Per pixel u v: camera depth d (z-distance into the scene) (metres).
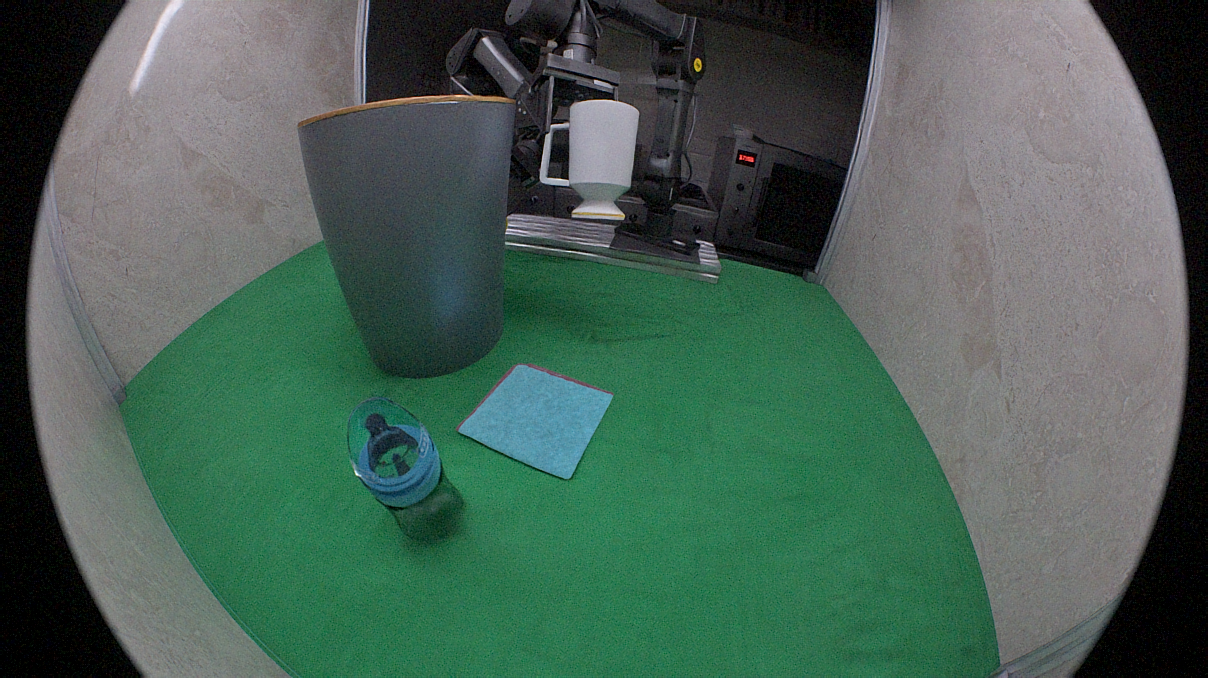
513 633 0.169
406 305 0.303
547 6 0.277
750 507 0.273
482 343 0.402
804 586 0.203
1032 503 0.126
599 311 0.536
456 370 0.386
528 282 0.595
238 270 0.466
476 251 0.327
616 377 0.411
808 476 0.302
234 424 0.238
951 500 0.249
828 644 0.154
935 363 0.355
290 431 0.261
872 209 0.558
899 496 0.268
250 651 0.065
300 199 0.608
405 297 0.297
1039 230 0.162
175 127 0.189
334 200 0.224
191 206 0.298
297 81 0.451
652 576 0.218
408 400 0.337
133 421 0.142
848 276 0.648
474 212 0.300
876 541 0.228
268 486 0.202
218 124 0.294
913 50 0.330
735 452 0.328
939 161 0.341
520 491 0.271
